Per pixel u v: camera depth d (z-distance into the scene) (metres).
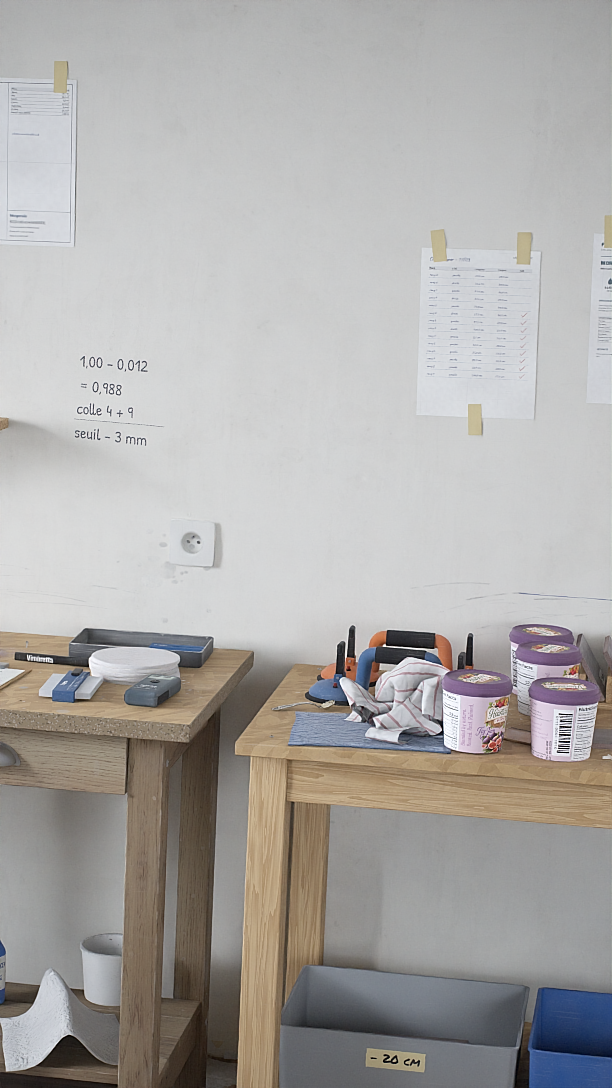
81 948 4.297
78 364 4.297
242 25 4.152
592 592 4.220
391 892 4.369
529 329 4.159
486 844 4.326
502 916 4.344
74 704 3.853
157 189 4.222
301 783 3.772
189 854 4.298
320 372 4.231
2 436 4.342
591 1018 4.156
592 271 4.126
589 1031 4.160
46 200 4.255
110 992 4.280
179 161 4.208
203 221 4.219
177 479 4.304
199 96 4.184
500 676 3.778
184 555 4.316
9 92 4.234
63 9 4.196
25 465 4.344
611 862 4.295
